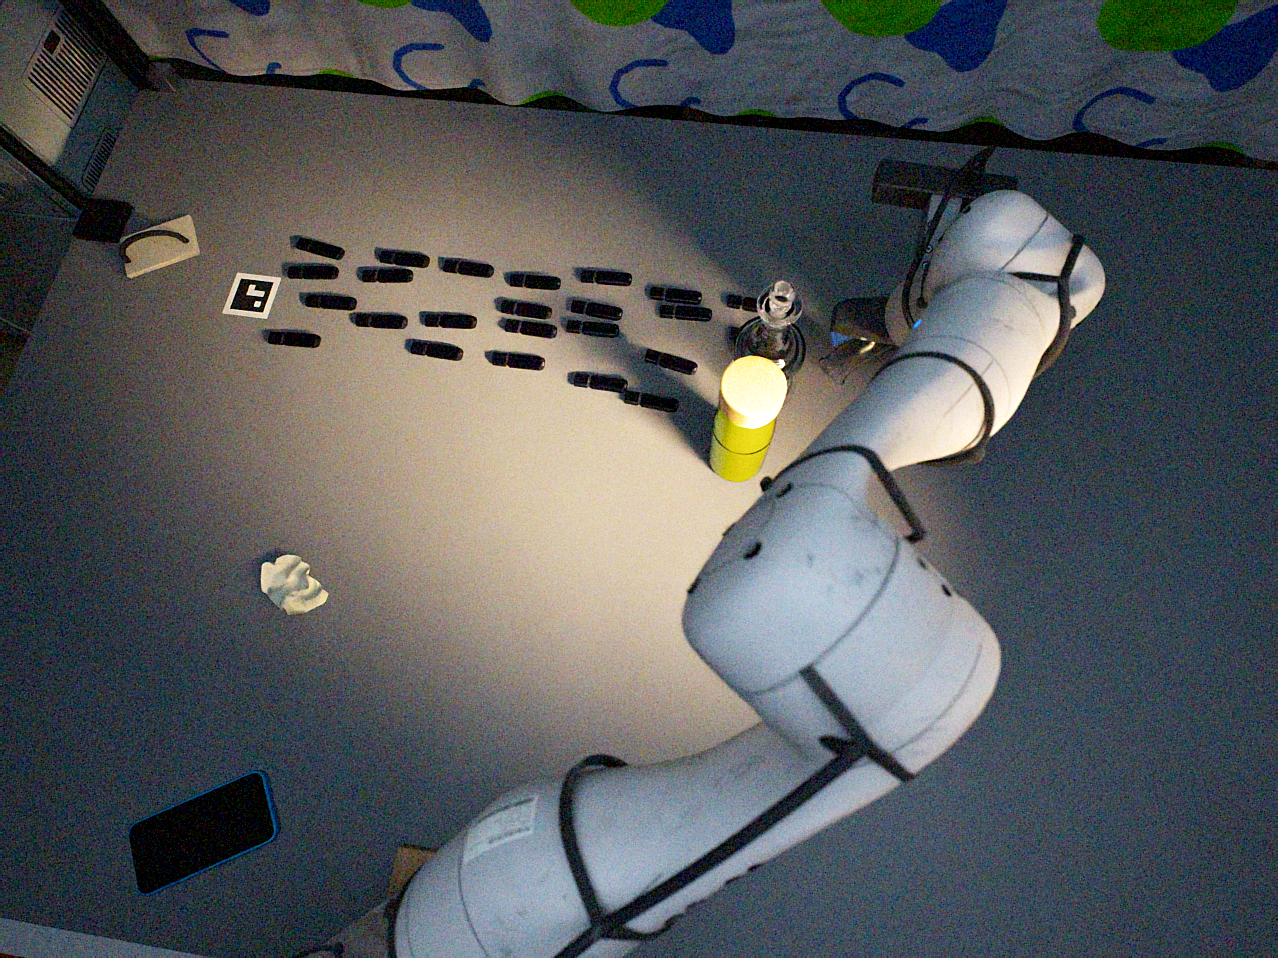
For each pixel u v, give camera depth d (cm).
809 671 23.6
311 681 75.4
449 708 74.0
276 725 74.2
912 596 24.3
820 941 66.4
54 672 76.8
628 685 74.0
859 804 25.4
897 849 68.5
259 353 87.5
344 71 99.3
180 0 90.3
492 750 72.6
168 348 88.2
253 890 69.6
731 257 88.9
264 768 73.0
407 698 74.5
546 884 28.6
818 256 88.5
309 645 76.6
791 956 66.2
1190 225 87.7
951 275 44.8
